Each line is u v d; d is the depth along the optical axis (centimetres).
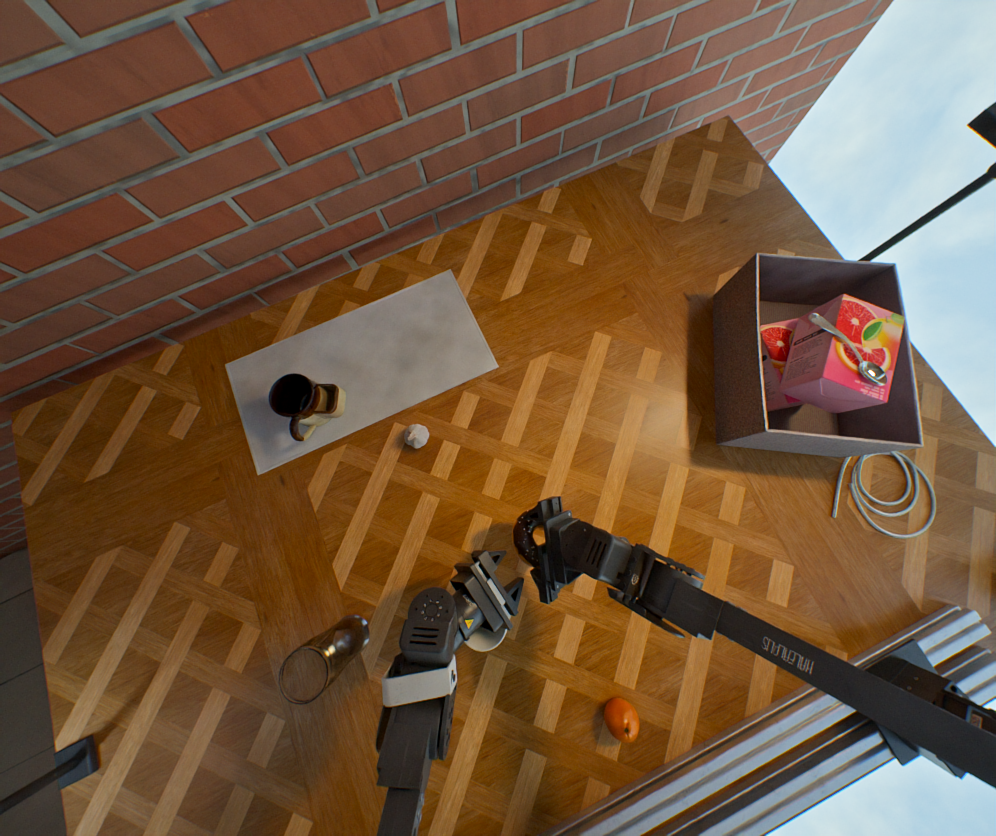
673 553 68.4
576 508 70.8
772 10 83.9
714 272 82.0
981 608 64.9
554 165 95.4
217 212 67.7
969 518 68.5
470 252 84.9
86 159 53.1
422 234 95.7
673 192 87.3
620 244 84.3
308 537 70.9
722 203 86.2
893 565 66.9
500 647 65.5
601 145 96.8
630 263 83.1
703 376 76.4
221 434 76.2
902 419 60.5
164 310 80.8
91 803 61.7
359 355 79.4
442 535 70.3
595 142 94.9
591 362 77.8
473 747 62.1
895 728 27.3
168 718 64.3
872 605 65.5
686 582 39.5
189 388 78.8
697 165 88.9
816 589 66.4
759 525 69.2
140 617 68.3
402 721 38.3
